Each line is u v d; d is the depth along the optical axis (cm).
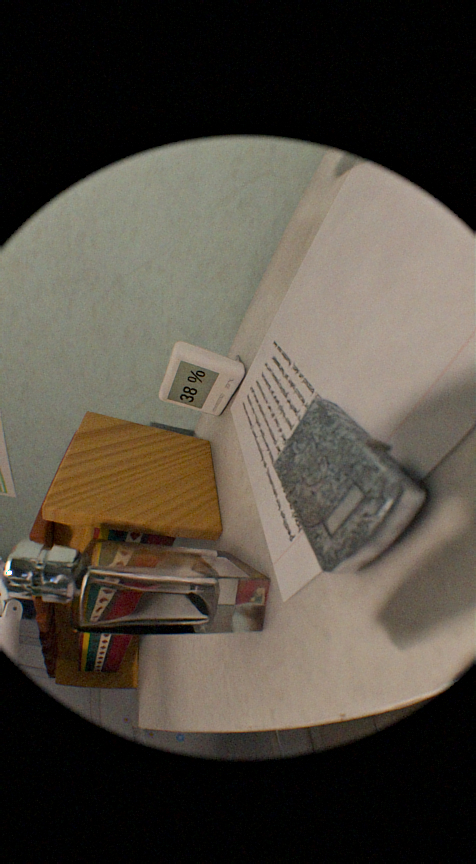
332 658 9.3
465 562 6.4
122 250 24.5
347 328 12.9
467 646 5.6
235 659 15.1
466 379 7.4
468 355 7.4
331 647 9.5
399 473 7.9
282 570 13.2
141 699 33.6
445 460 7.6
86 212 21.5
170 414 38.1
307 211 20.4
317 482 10.3
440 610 6.6
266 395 19.4
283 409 16.8
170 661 25.6
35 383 31.7
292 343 17.7
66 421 36.0
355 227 13.8
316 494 10.2
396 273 10.6
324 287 15.6
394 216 11.1
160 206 22.5
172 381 24.0
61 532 20.1
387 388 10.0
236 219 24.3
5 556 55.3
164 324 30.1
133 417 37.5
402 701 6.6
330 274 15.3
